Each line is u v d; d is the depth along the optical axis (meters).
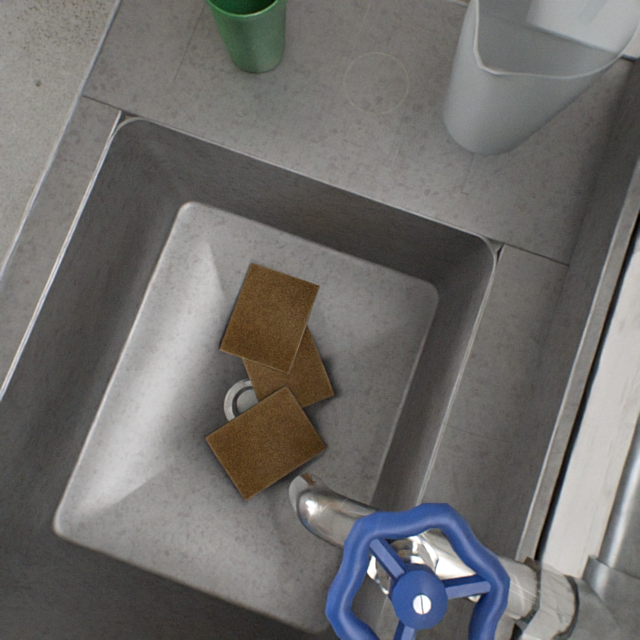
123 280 0.653
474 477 0.480
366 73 0.523
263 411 0.693
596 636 0.245
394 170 0.512
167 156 0.601
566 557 0.371
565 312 0.469
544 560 0.397
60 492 0.695
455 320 0.585
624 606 0.246
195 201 0.746
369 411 0.715
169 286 0.734
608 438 0.371
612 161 0.487
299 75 0.523
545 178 0.511
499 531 0.445
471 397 0.488
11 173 1.427
